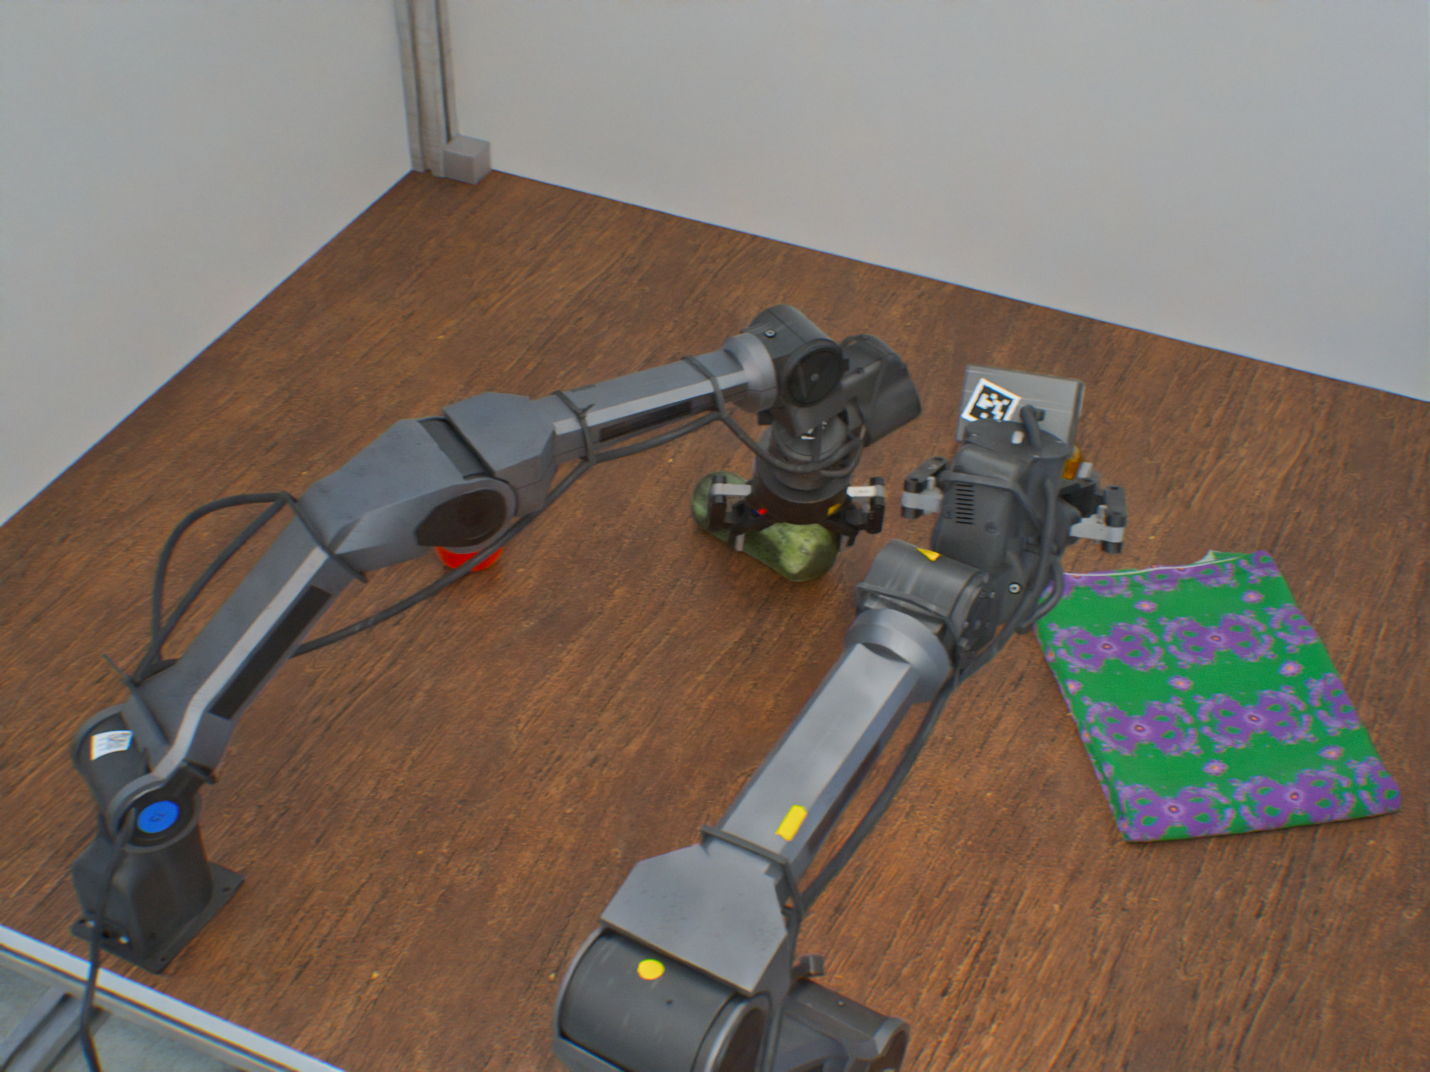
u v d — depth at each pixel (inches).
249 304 78.27
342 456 71.34
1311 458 71.49
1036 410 44.92
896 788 40.52
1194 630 63.93
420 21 81.74
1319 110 69.34
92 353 70.25
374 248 81.89
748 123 79.74
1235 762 59.53
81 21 65.03
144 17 67.82
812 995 46.25
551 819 58.29
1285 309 74.39
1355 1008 53.31
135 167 69.58
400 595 65.70
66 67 64.98
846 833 57.93
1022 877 56.70
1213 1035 52.64
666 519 68.74
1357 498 69.77
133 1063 85.78
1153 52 70.69
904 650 40.29
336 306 78.63
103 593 65.71
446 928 55.23
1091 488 49.73
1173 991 53.71
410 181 85.99
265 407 73.55
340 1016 52.98
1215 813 57.68
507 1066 51.81
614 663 63.29
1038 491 42.91
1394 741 60.83
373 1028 52.69
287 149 77.71
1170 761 59.67
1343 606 65.49
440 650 63.71
